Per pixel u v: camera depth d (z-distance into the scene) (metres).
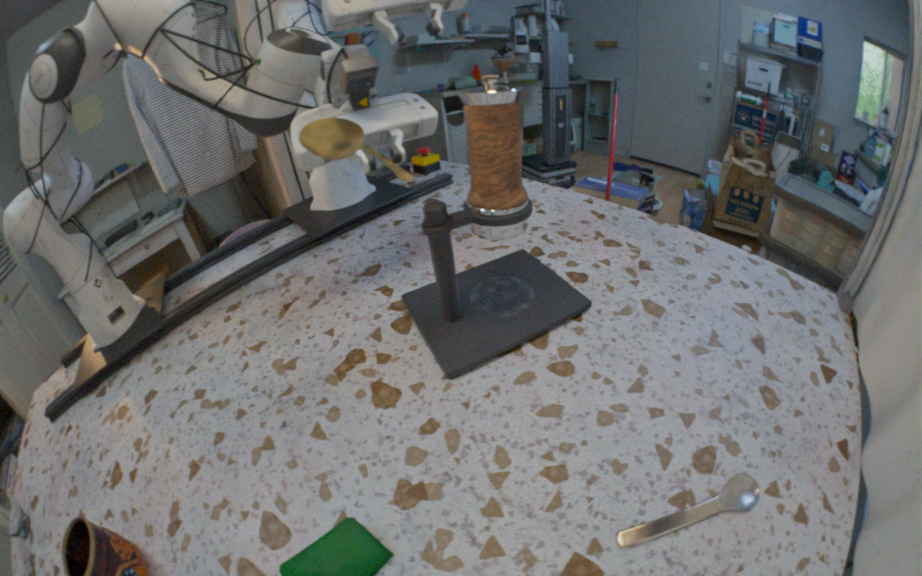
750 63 1.701
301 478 0.280
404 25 2.075
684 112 2.716
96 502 0.181
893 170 0.210
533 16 2.734
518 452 0.300
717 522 0.200
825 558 0.115
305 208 0.801
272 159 1.029
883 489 0.113
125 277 1.365
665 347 0.383
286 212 0.800
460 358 0.385
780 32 1.355
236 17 0.756
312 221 0.720
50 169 0.210
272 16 0.731
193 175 0.952
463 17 2.270
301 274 0.601
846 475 0.169
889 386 0.185
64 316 0.815
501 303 0.459
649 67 2.717
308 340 0.451
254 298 0.550
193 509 0.228
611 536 0.218
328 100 0.373
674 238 0.595
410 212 0.779
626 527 0.222
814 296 0.407
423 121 0.399
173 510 0.219
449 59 2.509
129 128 1.080
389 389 0.375
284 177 1.049
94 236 1.109
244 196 1.860
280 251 0.628
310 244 0.676
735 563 0.161
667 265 0.524
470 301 0.468
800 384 0.287
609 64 3.023
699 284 0.475
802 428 0.241
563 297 0.457
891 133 1.055
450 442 0.315
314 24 0.562
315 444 0.315
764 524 0.179
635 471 0.264
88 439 0.258
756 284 0.456
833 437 0.213
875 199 0.718
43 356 0.568
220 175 1.042
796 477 0.201
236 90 0.368
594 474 0.270
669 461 0.264
